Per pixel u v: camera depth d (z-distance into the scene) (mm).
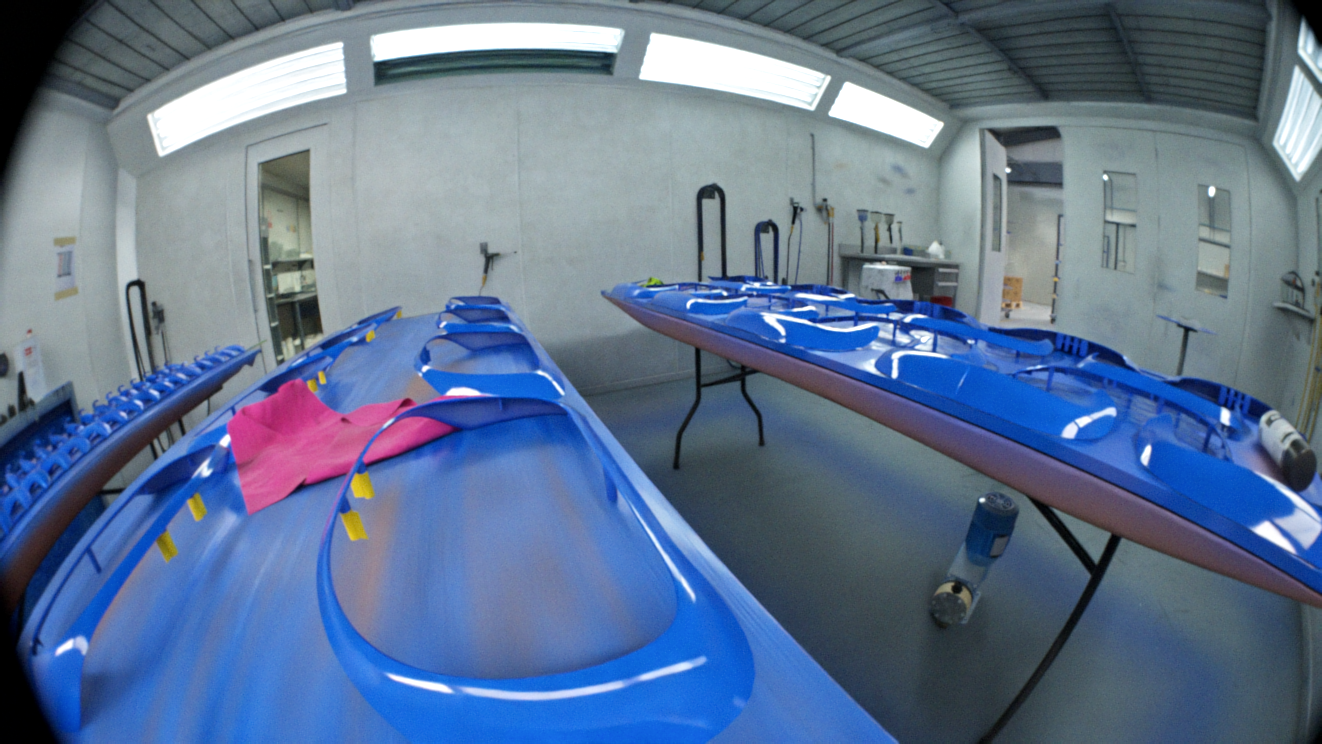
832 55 2571
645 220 2786
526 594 250
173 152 1064
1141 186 2048
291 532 275
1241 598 541
